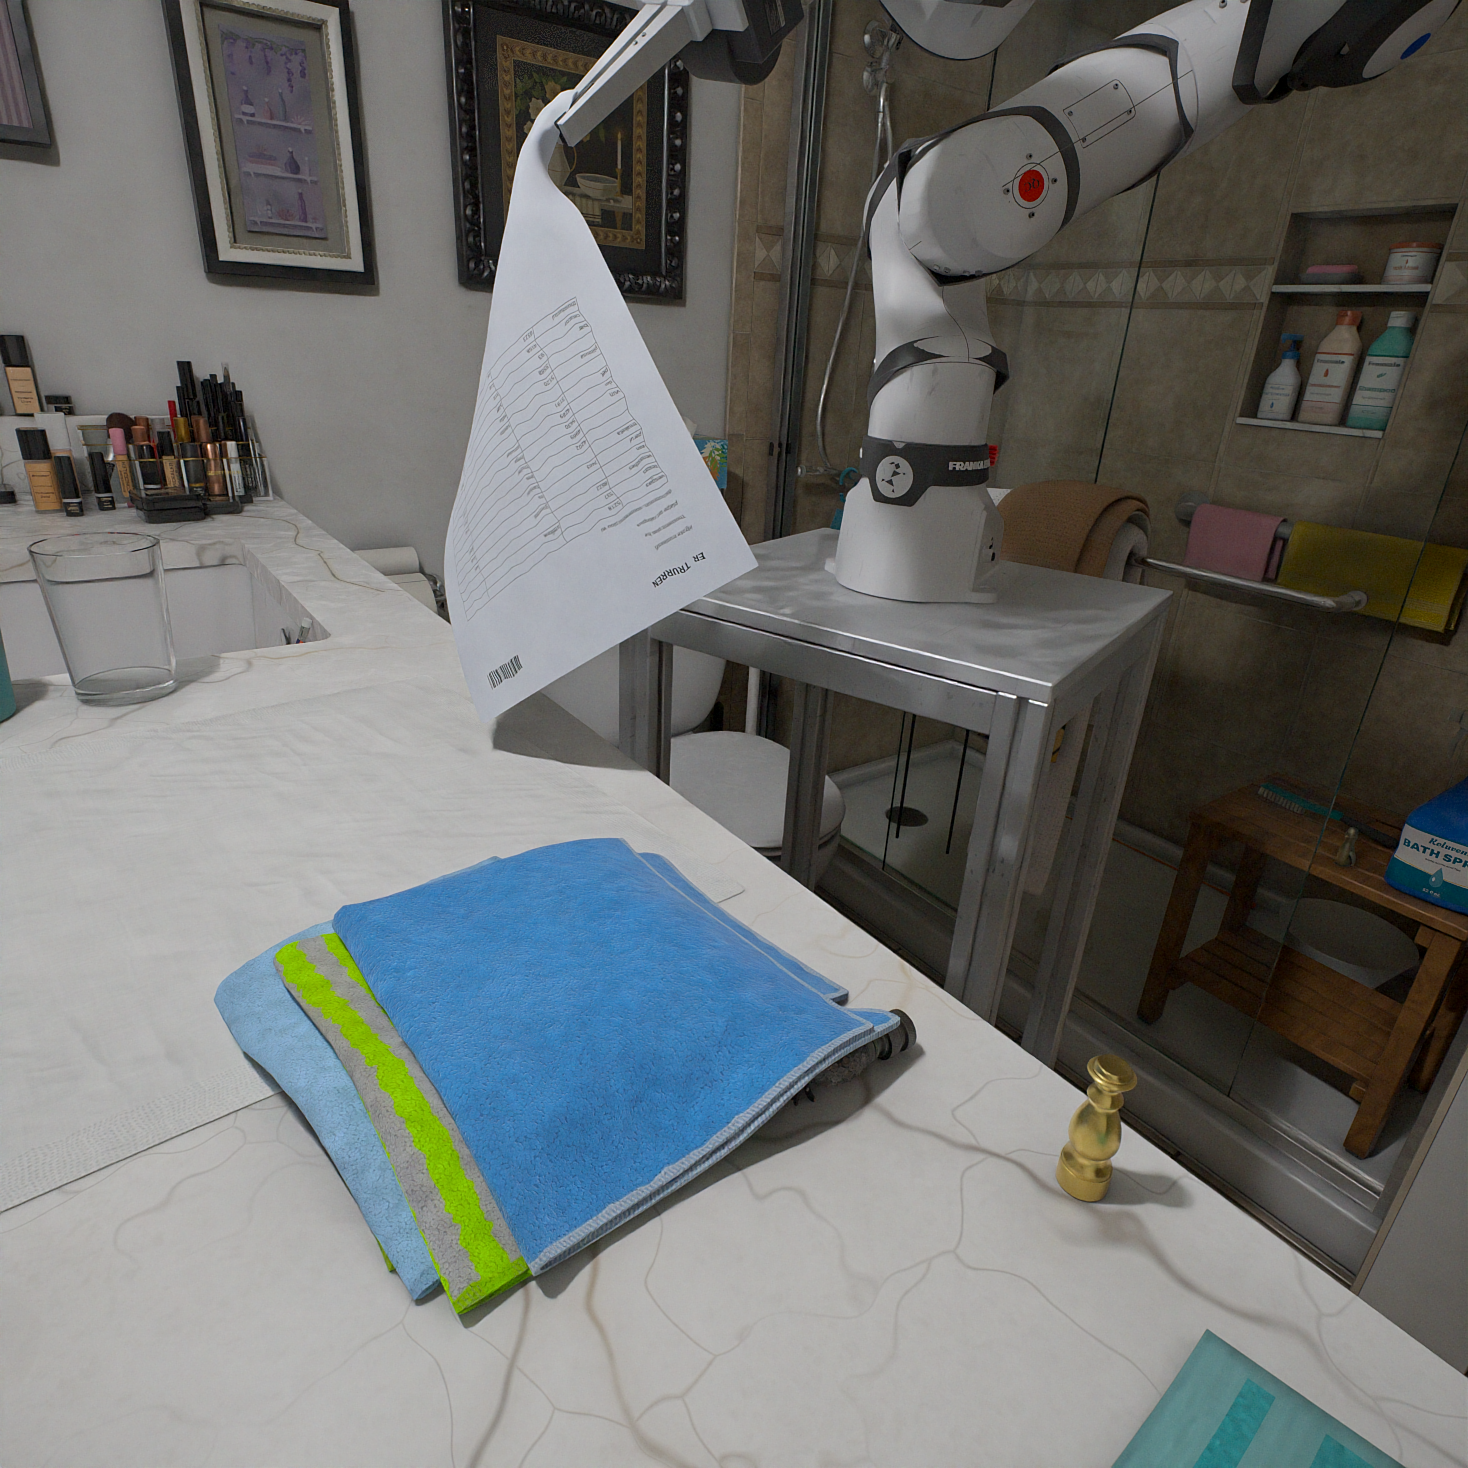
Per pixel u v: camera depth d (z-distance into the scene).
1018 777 0.705
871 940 0.428
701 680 1.889
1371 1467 0.229
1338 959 1.896
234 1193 0.288
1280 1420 0.238
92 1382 0.236
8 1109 0.312
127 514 1.190
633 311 1.729
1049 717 0.686
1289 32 0.722
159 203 1.273
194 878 0.443
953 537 0.849
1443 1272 1.111
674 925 0.373
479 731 0.620
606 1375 0.244
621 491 0.495
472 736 0.612
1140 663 0.964
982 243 0.705
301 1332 0.250
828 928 0.435
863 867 2.032
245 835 0.482
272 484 1.478
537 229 0.473
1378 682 1.838
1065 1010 1.168
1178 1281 0.278
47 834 0.472
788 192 1.810
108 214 1.246
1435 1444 0.239
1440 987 1.287
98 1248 0.269
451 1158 0.278
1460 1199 1.080
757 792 1.606
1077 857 1.071
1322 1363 0.257
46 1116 0.310
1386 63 0.703
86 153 1.211
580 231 0.475
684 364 1.830
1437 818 1.270
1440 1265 1.112
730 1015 0.335
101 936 0.399
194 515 1.172
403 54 1.376
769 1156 0.312
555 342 0.484
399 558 1.587
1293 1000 1.568
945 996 0.394
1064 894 1.094
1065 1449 0.234
